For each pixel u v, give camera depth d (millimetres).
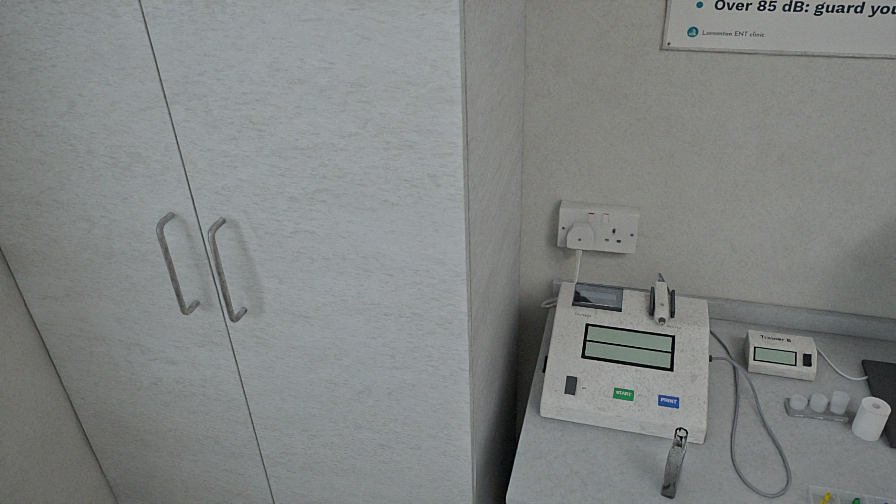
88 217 1047
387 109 818
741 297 1330
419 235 904
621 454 1076
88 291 1140
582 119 1223
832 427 1106
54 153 995
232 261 1017
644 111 1186
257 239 982
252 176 924
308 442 1202
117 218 1032
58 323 1207
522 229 1376
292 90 838
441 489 1176
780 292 1302
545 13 1142
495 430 1335
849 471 1033
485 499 1306
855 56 1051
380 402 1098
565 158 1271
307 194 916
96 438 1375
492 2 882
